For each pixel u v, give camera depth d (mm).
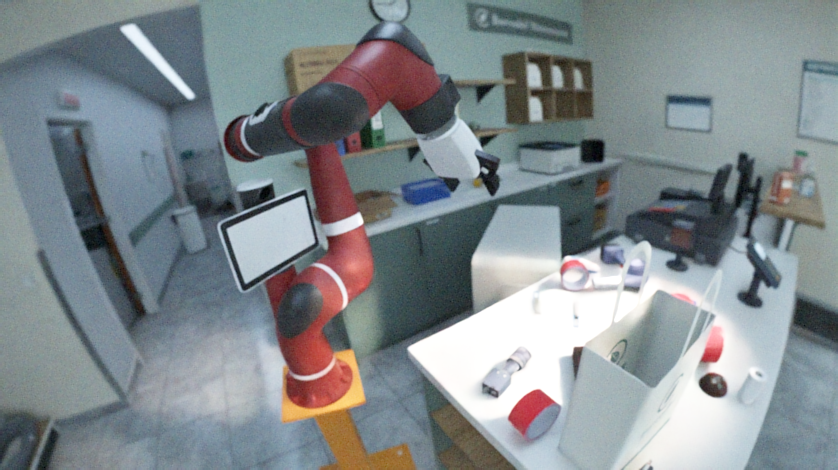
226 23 1433
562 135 3140
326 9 1691
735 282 876
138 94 3669
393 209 2110
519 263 1331
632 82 2677
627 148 2989
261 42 1575
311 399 823
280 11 1561
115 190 2502
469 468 985
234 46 1505
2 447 908
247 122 529
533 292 1009
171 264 3914
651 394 325
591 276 1065
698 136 2311
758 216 1745
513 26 2411
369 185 2233
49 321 1282
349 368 944
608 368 380
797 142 1572
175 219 4233
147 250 3098
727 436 436
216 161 6799
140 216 3110
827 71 1177
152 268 3114
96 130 2188
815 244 1615
